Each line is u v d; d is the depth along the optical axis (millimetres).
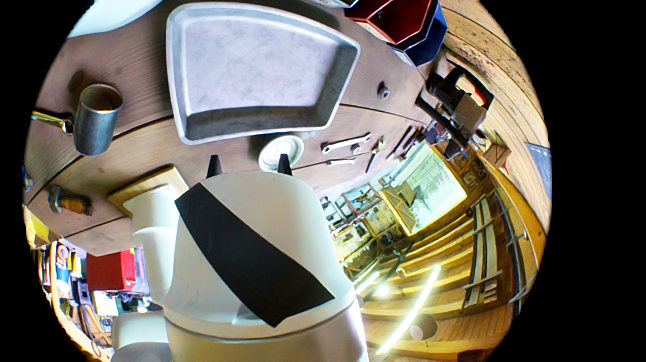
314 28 114
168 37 59
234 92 168
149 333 70
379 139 487
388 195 7406
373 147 516
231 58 129
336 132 344
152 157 172
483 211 1486
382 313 2351
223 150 241
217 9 61
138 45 54
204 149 219
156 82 103
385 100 316
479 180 2382
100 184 124
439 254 2758
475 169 2505
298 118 248
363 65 206
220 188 52
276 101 209
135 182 175
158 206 196
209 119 181
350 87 244
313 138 326
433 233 4606
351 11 103
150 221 172
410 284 2928
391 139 544
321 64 181
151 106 120
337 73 194
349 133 372
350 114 311
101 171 115
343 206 4070
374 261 6370
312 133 311
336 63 184
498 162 268
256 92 183
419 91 339
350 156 487
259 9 74
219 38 101
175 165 209
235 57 130
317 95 230
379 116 366
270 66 159
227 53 121
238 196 50
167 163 197
